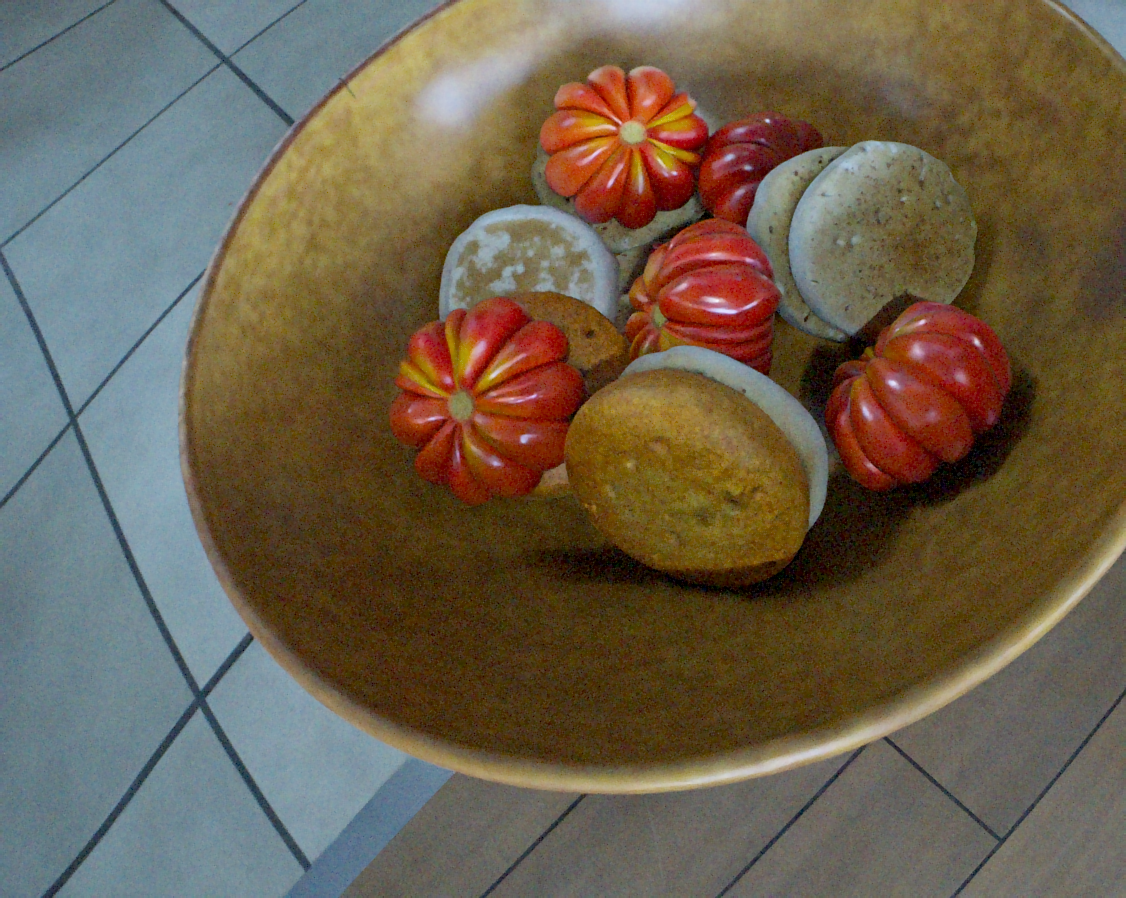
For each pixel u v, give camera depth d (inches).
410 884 15.32
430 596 13.95
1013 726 16.27
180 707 16.42
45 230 22.02
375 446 15.55
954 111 17.21
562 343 14.11
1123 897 15.13
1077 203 15.24
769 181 15.23
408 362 13.60
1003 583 12.01
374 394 15.93
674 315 14.20
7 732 16.07
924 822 15.72
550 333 13.84
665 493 13.66
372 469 15.24
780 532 13.91
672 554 14.87
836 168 14.98
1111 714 16.29
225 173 22.06
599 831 15.72
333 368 15.22
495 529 16.31
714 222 14.85
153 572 17.53
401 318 16.67
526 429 13.70
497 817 15.80
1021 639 9.92
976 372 13.90
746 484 13.21
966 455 14.64
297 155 13.76
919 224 16.23
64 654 16.80
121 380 19.52
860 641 12.99
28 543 17.88
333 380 15.17
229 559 10.50
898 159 15.46
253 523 11.87
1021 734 16.21
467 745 9.61
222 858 15.31
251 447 12.86
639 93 15.39
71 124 23.96
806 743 9.56
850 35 17.40
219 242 12.53
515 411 13.54
